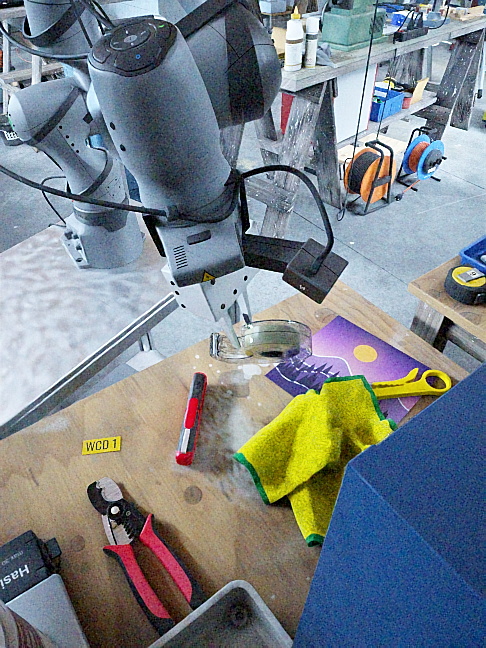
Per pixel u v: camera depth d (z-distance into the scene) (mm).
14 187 2995
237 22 401
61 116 806
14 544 485
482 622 108
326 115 2249
